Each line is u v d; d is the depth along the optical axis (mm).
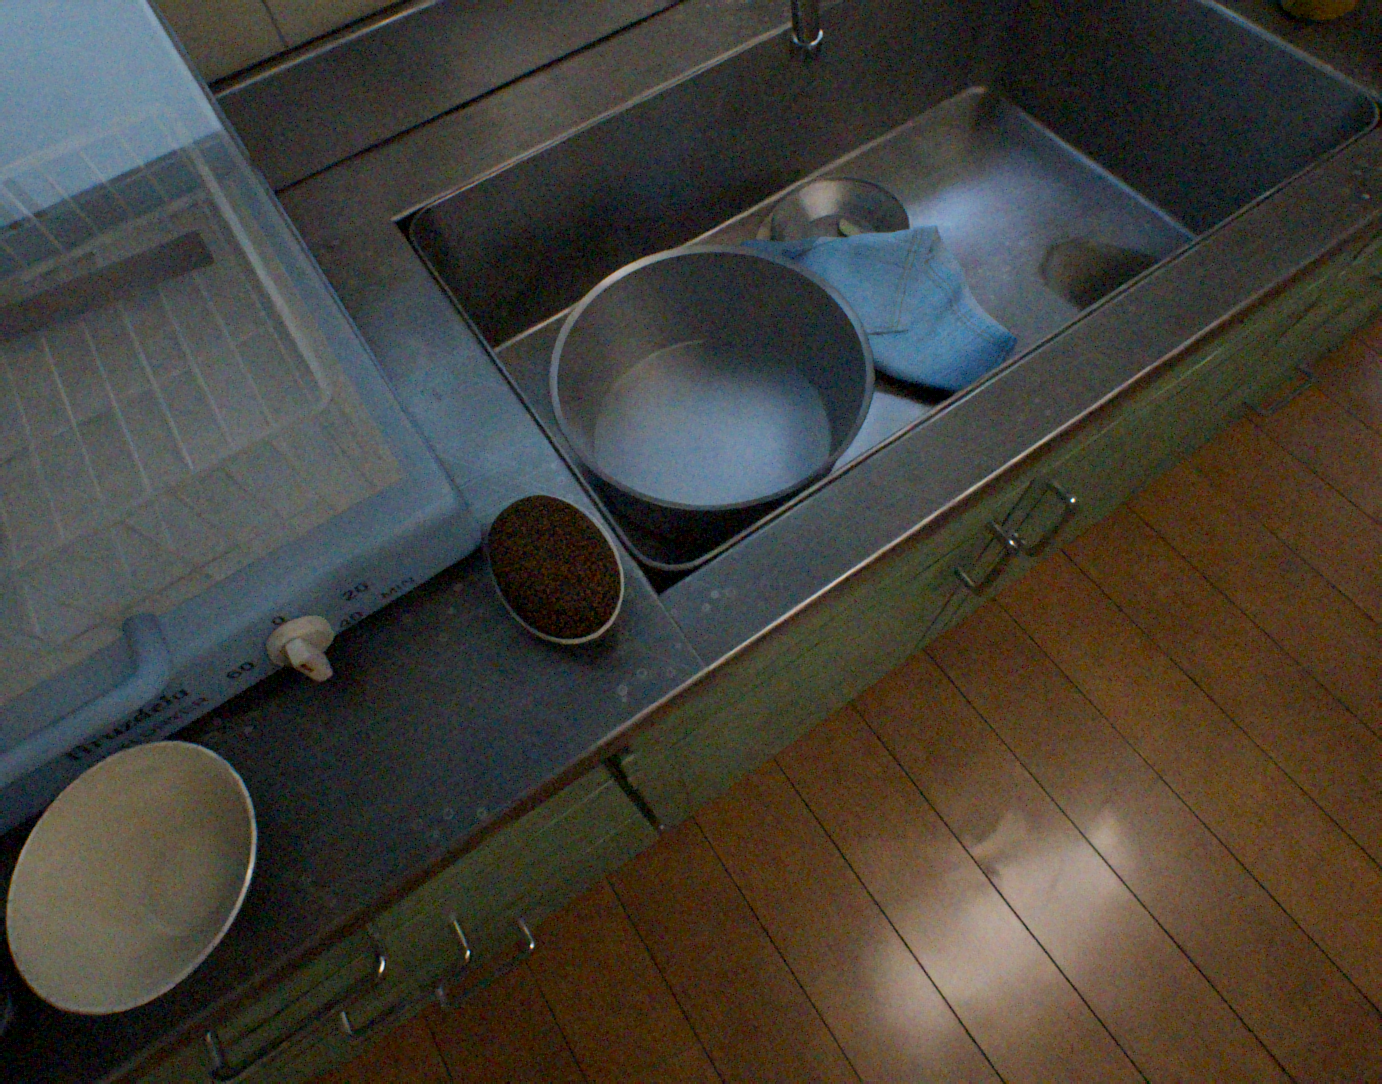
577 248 806
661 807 916
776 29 757
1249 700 1253
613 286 731
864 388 662
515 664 491
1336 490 1404
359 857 446
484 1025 1121
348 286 641
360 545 449
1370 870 1138
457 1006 914
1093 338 573
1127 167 876
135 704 368
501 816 454
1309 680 1261
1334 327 1159
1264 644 1291
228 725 485
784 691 796
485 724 475
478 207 707
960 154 928
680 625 496
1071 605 1340
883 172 923
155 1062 424
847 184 874
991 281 841
